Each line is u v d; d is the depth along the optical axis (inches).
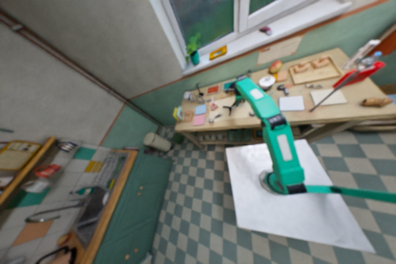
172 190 62.52
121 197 37.72
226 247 40.34
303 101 22.36
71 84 39.18
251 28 27.66
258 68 31.91
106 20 26.08
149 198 50.07
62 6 24.76
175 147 78.02
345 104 18.88
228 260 38.49
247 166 27.54
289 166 14.57
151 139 61.74
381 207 29.54
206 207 49.92
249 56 29.12
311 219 18.83
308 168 22.06
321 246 31.04
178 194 59.57
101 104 47.99
